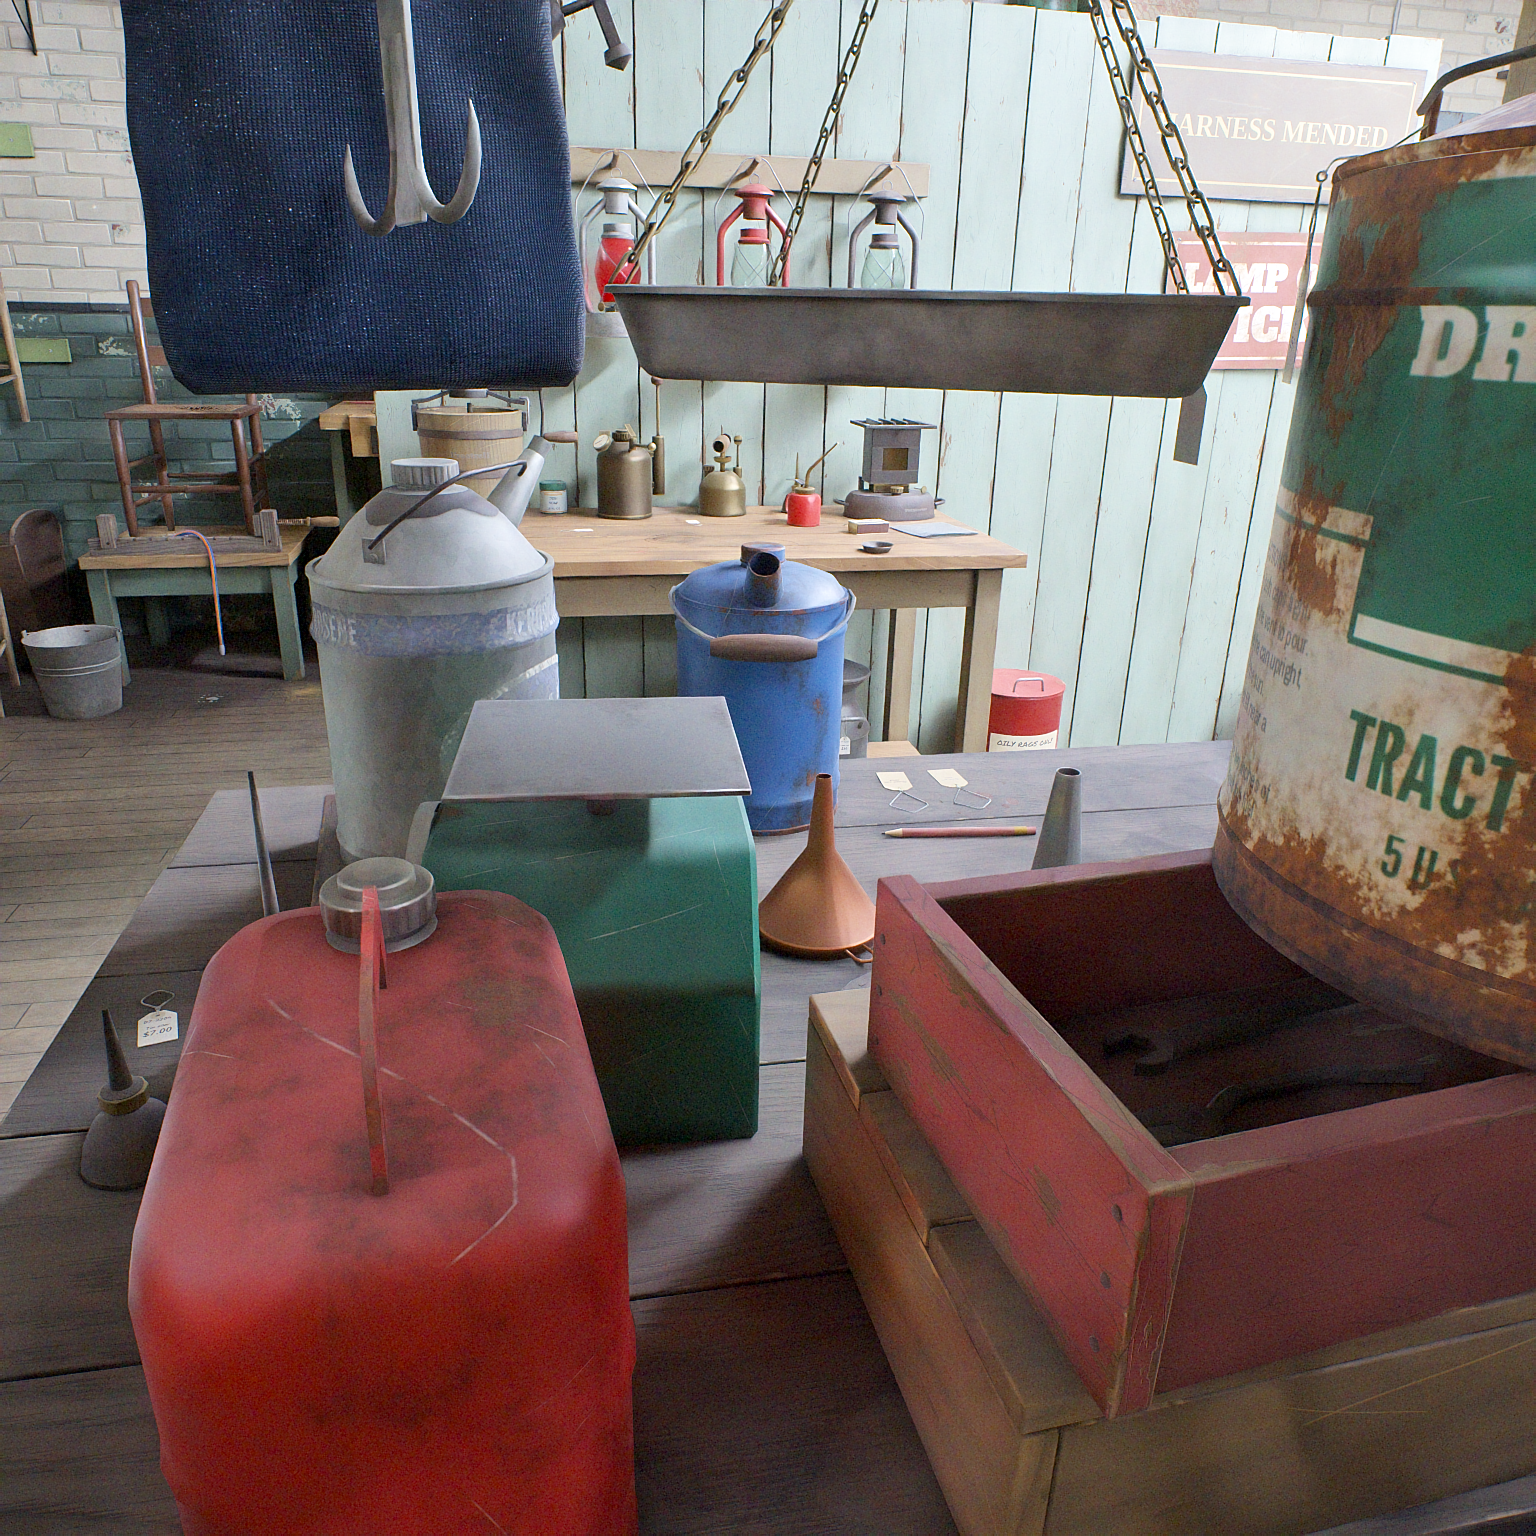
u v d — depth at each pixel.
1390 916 0.448
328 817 1.007
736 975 0.652
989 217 2.712
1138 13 4.202
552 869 0.647
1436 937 0.435
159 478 4.190
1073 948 0.577
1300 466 0.481
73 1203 0.627
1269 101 2.722
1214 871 0.571
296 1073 0.416
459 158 0.666
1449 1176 0.405
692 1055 0.664
